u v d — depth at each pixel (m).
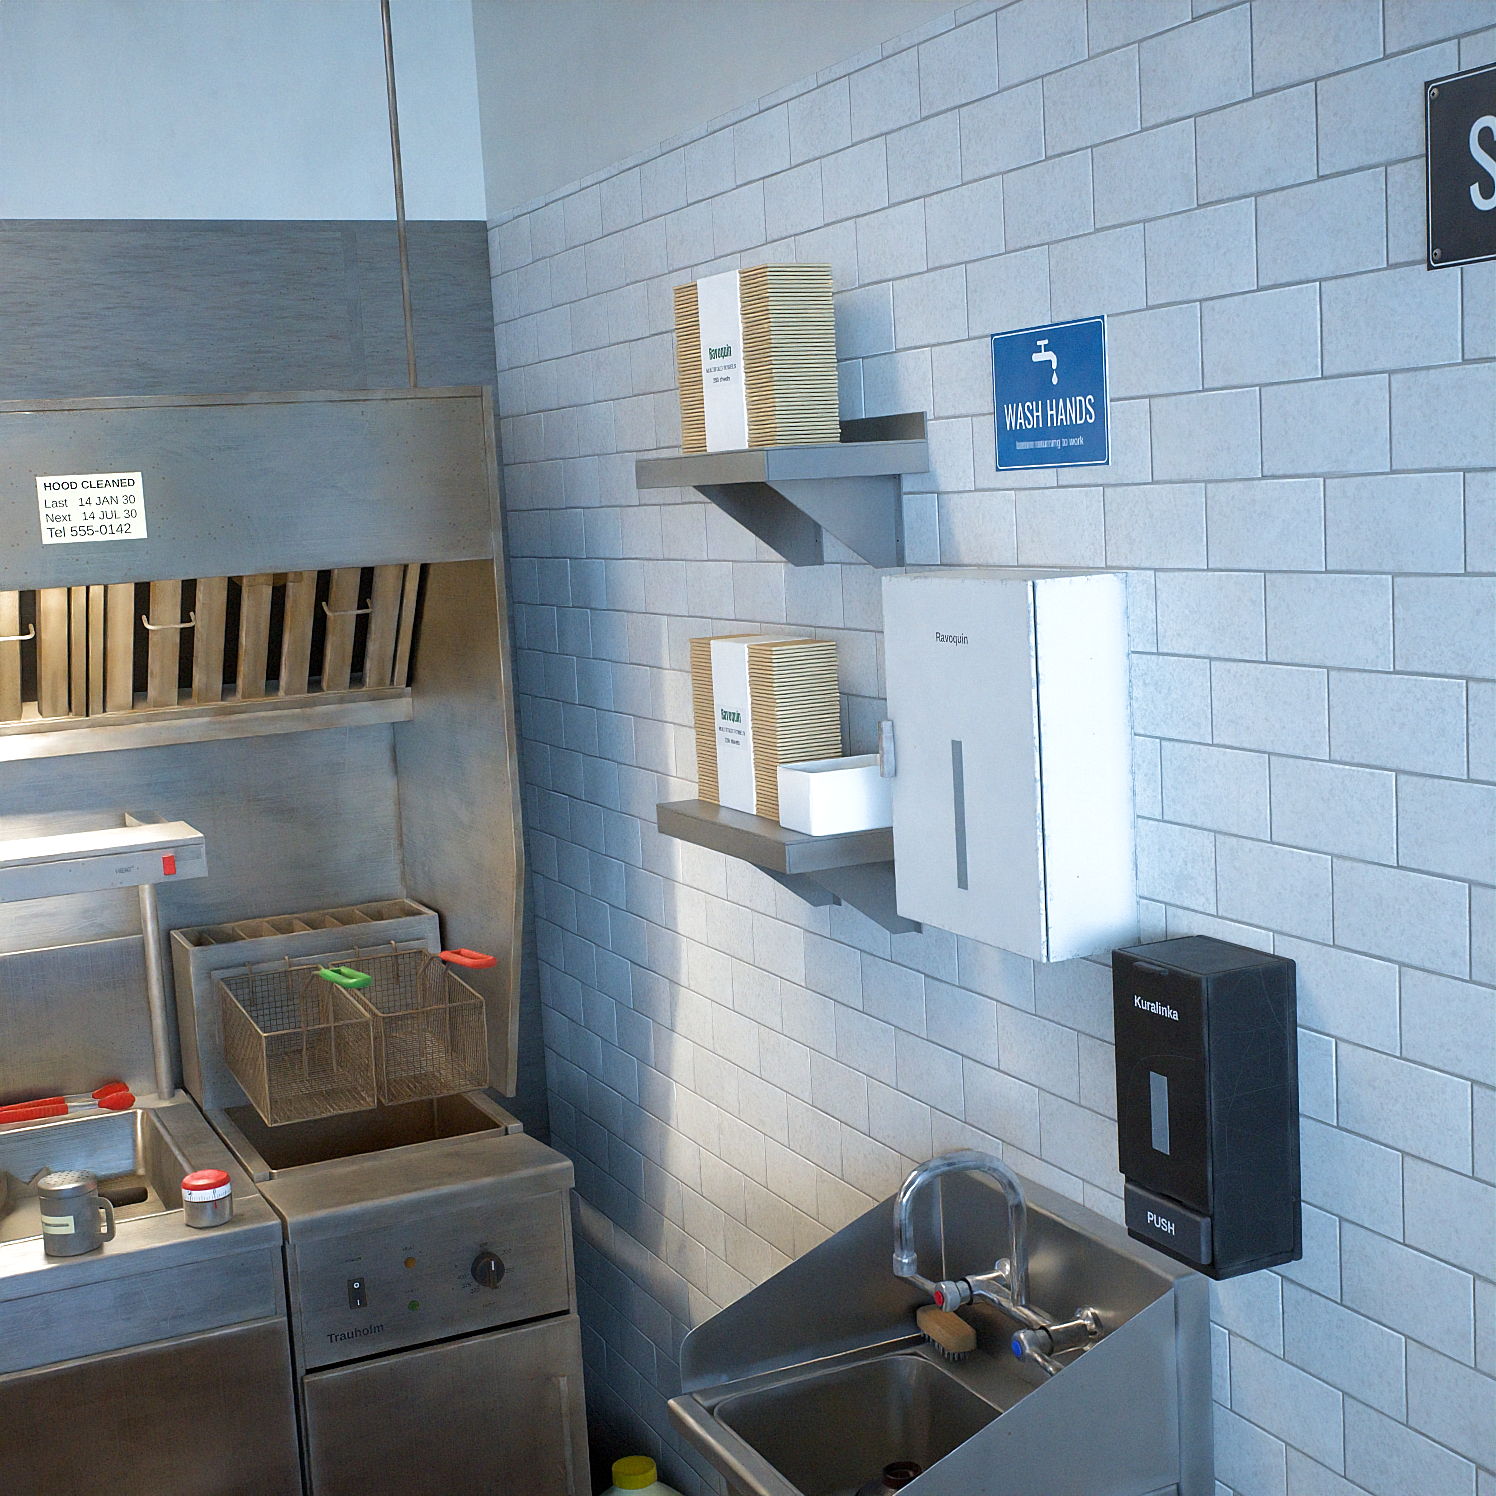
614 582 3.124
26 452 2.621
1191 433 1.832
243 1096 3.202
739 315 2.310
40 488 2.632
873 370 2.339
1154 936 1.962
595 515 3.167
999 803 1.978
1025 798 1.935
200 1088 3.182
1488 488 1.524
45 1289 2.548
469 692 3.064
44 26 3.161
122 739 3.161
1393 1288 1.709
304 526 2.780
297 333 3.366
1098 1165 2.090
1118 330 1.914
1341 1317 1.772
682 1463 3.251
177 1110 3.189
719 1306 3.047
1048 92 1.976
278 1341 2.680
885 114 2.255
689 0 2.677
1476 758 1.563
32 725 3.103
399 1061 3.149
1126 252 1.891
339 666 3.267
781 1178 2.797
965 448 2.177
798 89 2.431
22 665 3.084
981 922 2.031
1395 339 1.594
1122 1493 1.913
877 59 2.259
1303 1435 1.836
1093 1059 2.078
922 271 2.221
